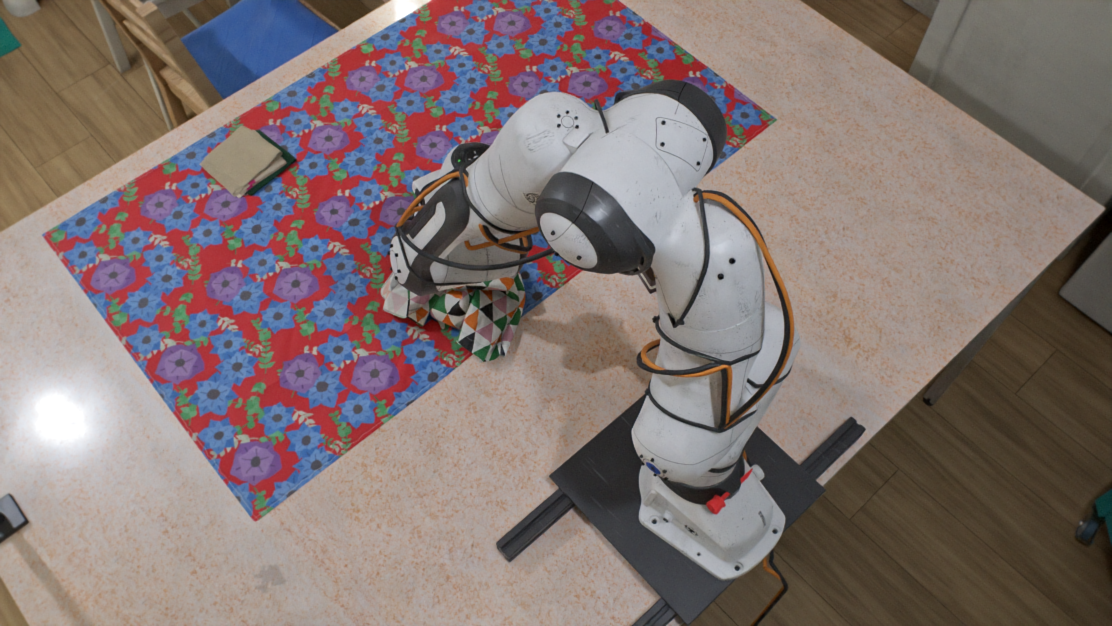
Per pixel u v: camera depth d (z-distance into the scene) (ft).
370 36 6.304
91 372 5.083
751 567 4.366
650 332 5.156
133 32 7.335
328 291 5.313
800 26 6.294
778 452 4.674
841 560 7.267
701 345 3.123
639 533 4.481
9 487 4.766
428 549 4.578
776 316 3.630
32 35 10.209
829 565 7.249
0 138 9.494
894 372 5.015
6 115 9.645
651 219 2.804
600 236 2.737
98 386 5.041
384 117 5.946
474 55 6.201
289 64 6.188
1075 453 7.672
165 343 5.162
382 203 5.612
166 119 9.327
